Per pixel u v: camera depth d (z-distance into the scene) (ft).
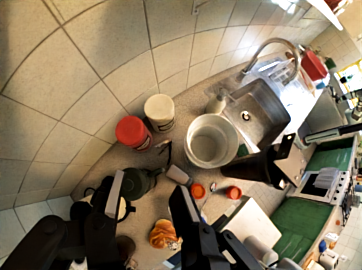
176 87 1.485
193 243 0.215
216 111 1.503
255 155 0.951
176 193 0.309
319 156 5.034
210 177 1.781
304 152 5.806
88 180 1.478
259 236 1.988
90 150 1.193
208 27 0.720
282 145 0.605
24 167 0.446
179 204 0.281
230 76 1.833
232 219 1.888
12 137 0.256
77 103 0.608
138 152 1.615
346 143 3.951
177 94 1.680
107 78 0.654
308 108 2.228
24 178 0.485
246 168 1.048
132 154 1.601
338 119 3.640
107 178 0.206
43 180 0.735
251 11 0.620
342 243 2.395
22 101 0.220
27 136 0.368
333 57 2.071
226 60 1.520
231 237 0.229
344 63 1.832
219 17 0.629
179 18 0.511
